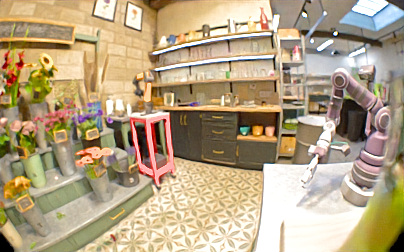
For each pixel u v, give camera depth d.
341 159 1.291
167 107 1.975
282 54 1.700
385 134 0.133
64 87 0.966
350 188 0.194
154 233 0.735
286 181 0.387
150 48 2.278
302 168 0.438
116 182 1.066
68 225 0.400
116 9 1.492
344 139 1.844
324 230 0.075
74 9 0.918
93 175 0.789
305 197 0.284
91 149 0.837
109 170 1.039
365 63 2.906
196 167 1.810
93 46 1.299
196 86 2.117
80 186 0.733
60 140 0.656
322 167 0.399
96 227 0.567
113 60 1.616
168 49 2.082
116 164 1.096
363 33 1.884
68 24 0.868
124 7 1.613
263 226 0.231
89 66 1.215
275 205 0.292
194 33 1.898
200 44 1.942
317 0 1.622
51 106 0.873
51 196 0.461
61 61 0.941
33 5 0.398
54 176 0.614
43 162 0.592
